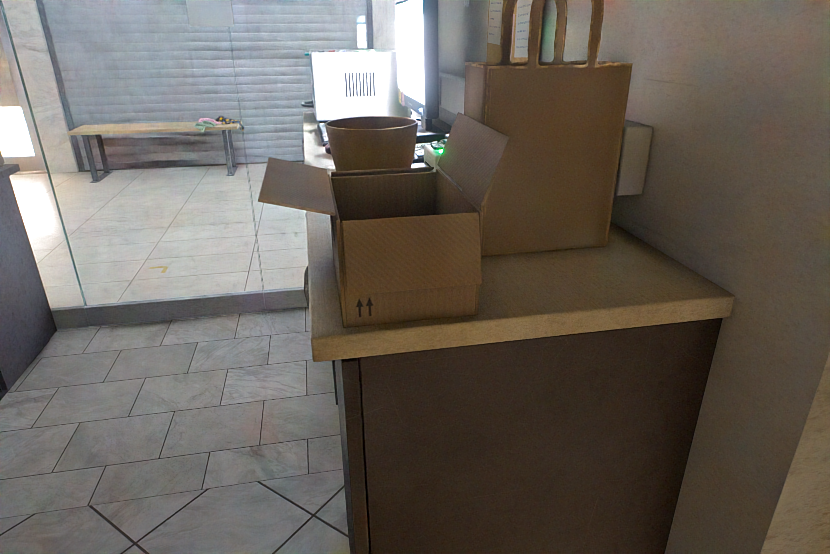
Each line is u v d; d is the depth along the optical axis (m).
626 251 0.783
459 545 0.729
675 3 0.728
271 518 1.466
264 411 1.884
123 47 4.967
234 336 2.357
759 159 0.613
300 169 0.668
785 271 0.591
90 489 1.564
